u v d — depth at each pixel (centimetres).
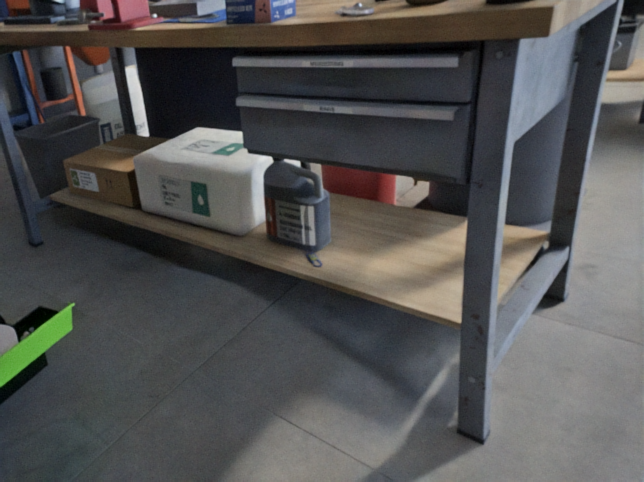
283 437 132.1
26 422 147.7
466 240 109.3
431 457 123.8
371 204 191.8
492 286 109.9
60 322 146.9
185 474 126.5
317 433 132.1
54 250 236.3
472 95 99.2
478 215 105.9
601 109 304.1
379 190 218.2
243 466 126.4
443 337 157.0
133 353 166.4
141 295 194.7
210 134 214.0
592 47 139.3
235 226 180.2
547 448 123.8
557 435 126.4
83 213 268.9
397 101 106.7
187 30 130.7
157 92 258.6
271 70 122.1
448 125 101.7
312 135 121.3
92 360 166.2
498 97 96.3
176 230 192.8
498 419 131.1
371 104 108.5
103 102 289.2
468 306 114.4
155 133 270.7
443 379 143.2
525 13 86.3
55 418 147.4
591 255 185.4
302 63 113.6
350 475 121.7
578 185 151.7
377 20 100.4
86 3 144.1
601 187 226.2
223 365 156.5
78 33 158.6
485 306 112.1
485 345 115.5
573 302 165.3
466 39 92.4
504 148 98.8
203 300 186.8
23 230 259.7
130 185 213.0
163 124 264.2
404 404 137.2
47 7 197.7
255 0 118.5
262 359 156.7
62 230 254.0
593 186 227.7
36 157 269.5
